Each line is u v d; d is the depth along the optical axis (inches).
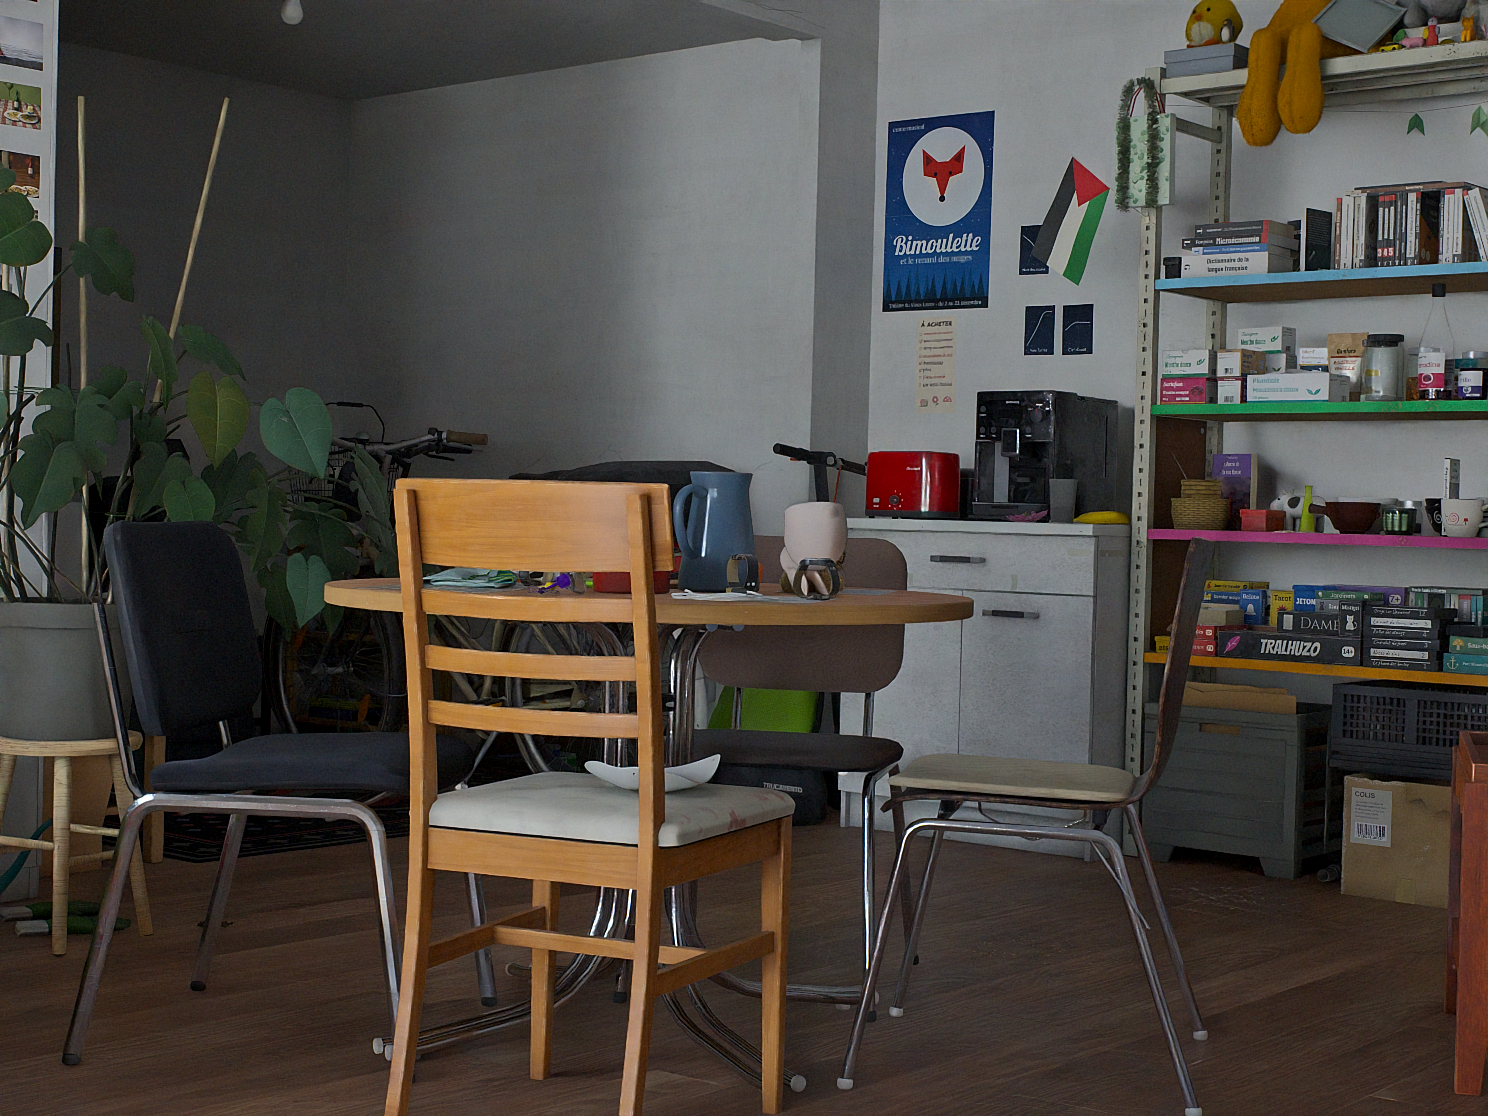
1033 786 130.30
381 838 128.64
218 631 144.63
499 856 114.23
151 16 266.89
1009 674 224.42
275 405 175.52
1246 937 180.87
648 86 281.74
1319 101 206.64
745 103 271.27
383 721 253.93
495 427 299.80
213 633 143.93
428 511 113.72
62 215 283.56
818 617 123.75
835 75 265.77
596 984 156.60
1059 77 255.46
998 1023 147.70
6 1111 120.52
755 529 270.06
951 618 132.60
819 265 264.53
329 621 179.40
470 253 303.10
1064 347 254.87
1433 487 226.40
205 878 196.23
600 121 287.20
